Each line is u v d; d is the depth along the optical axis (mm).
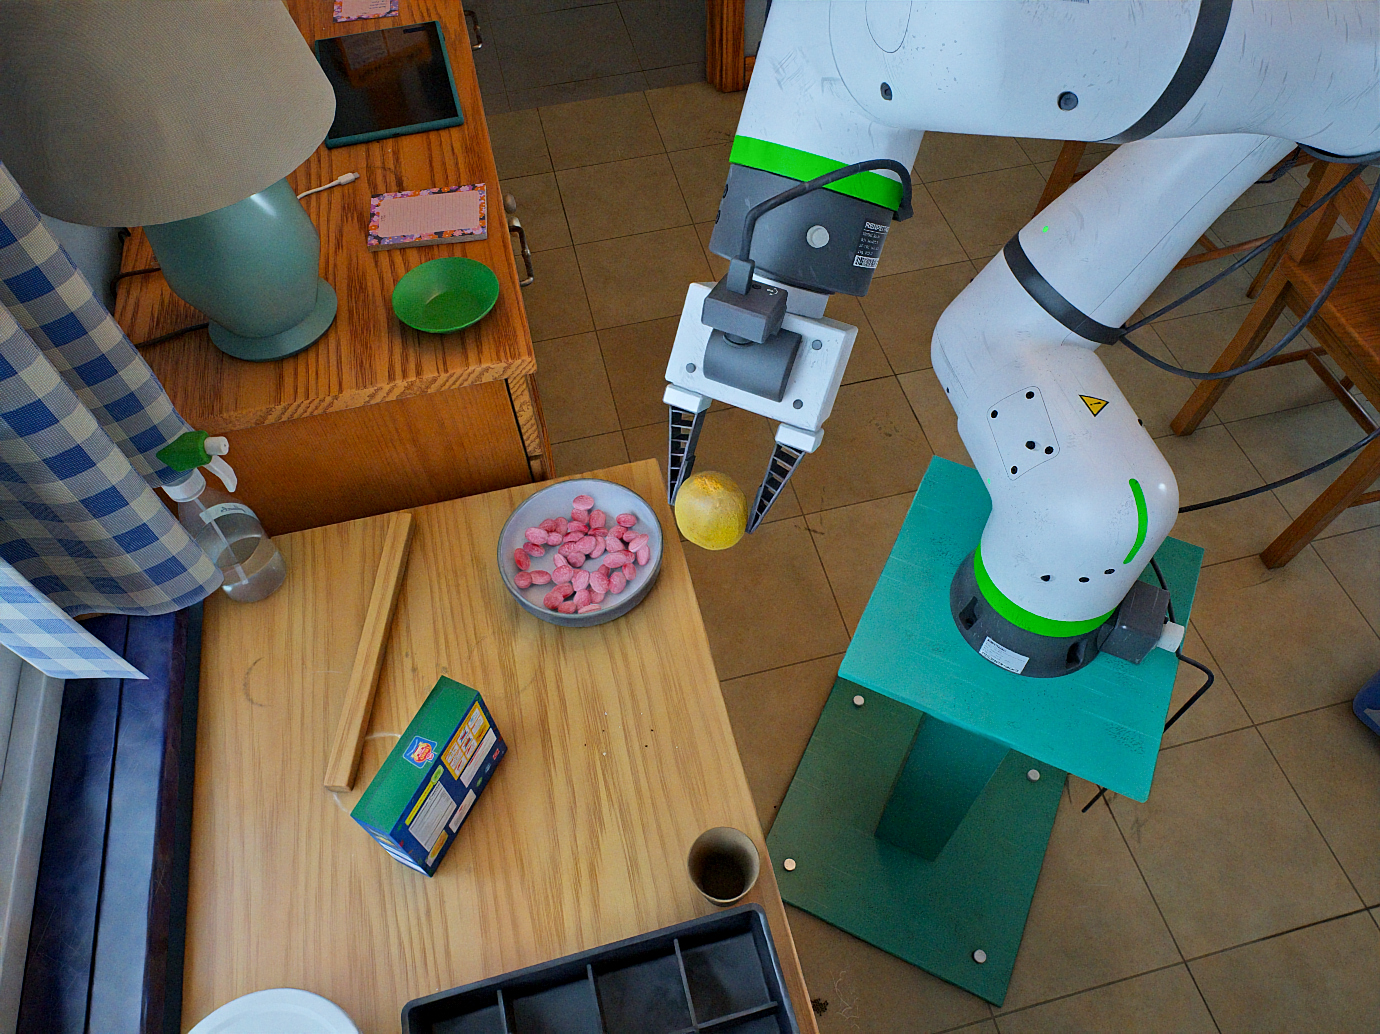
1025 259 821
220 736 914
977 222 2383
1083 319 813
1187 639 1725
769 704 1670
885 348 2146
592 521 1024
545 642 964
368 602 994
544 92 2740
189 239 843
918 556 998
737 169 545
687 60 2819
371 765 895
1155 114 431
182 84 695
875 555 1838
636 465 1089
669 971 788
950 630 949
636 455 1988
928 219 2393
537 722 916
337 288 1030
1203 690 938
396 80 1235
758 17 2580
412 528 1036
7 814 778
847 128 508
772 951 746
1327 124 473
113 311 1055
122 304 1023
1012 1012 1392
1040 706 902
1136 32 395
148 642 922
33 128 696
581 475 1082
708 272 2299
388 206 1094
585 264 2324
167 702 888
